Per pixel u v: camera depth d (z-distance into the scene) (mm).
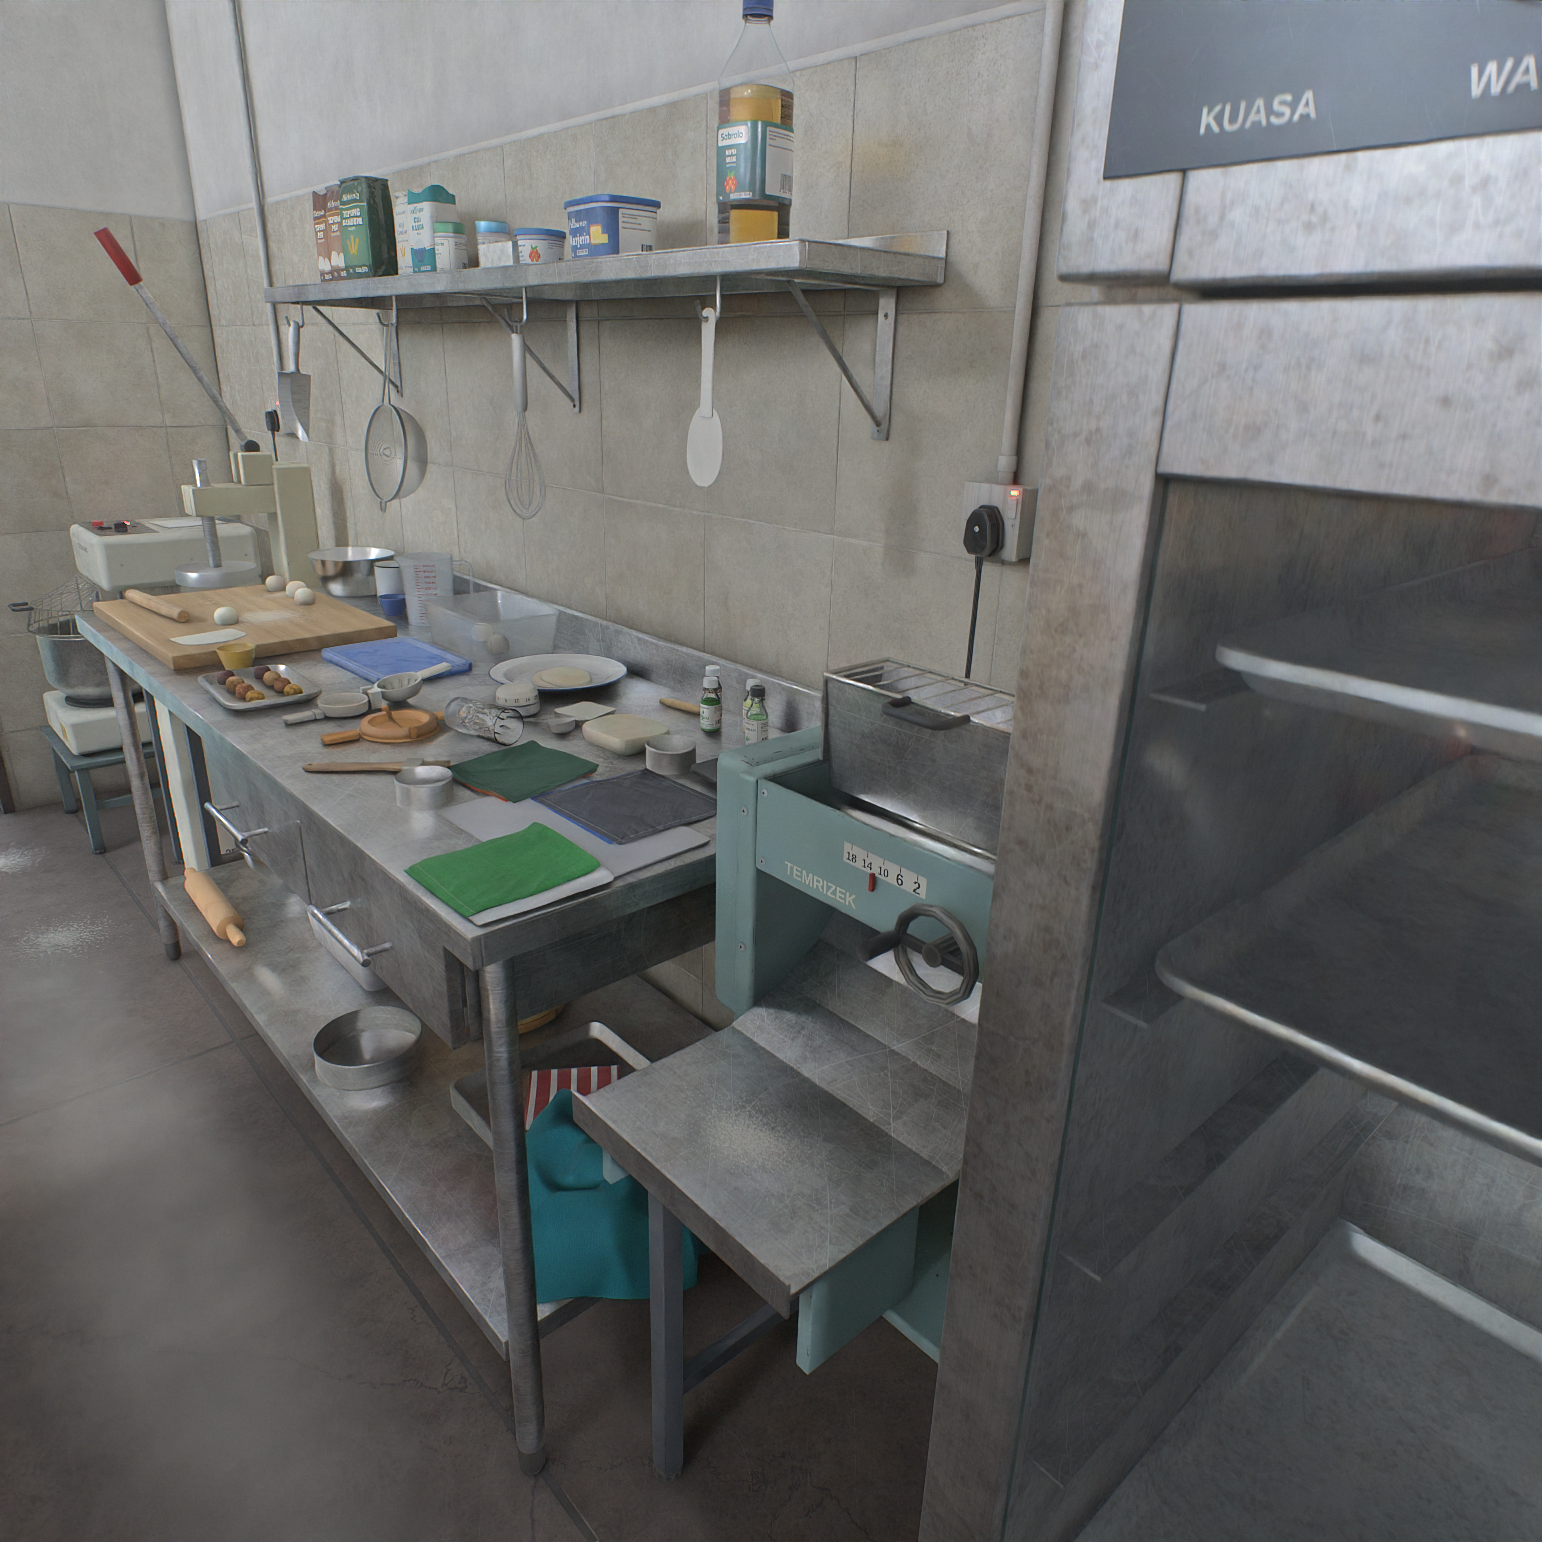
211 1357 1562
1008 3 1176
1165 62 391
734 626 1759
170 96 3127
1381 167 350
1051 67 1132
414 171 2207
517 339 1596
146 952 2607
